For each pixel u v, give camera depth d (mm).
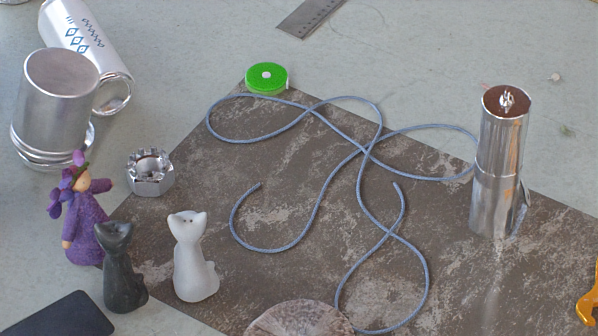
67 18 1638
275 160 1565
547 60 1679
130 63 1681
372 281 1445
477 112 1617
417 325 1405
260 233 1491
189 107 1627
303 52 1691
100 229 1348
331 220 1503
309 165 1559
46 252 1476
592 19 1731
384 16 1736
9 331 1393
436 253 1470
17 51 1698
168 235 1490
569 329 1399
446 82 1653
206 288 1416
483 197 1441
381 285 1441
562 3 1753
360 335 1397
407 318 1406
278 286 1441
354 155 1567
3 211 1517
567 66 1671
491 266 1457
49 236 1492
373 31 1717
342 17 1736
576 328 1399
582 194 1527
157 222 1503
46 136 1514
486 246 1476
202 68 1673
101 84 1582
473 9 1745
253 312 1418
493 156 1395
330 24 1727
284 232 1492
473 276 1448
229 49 1696
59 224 1503
